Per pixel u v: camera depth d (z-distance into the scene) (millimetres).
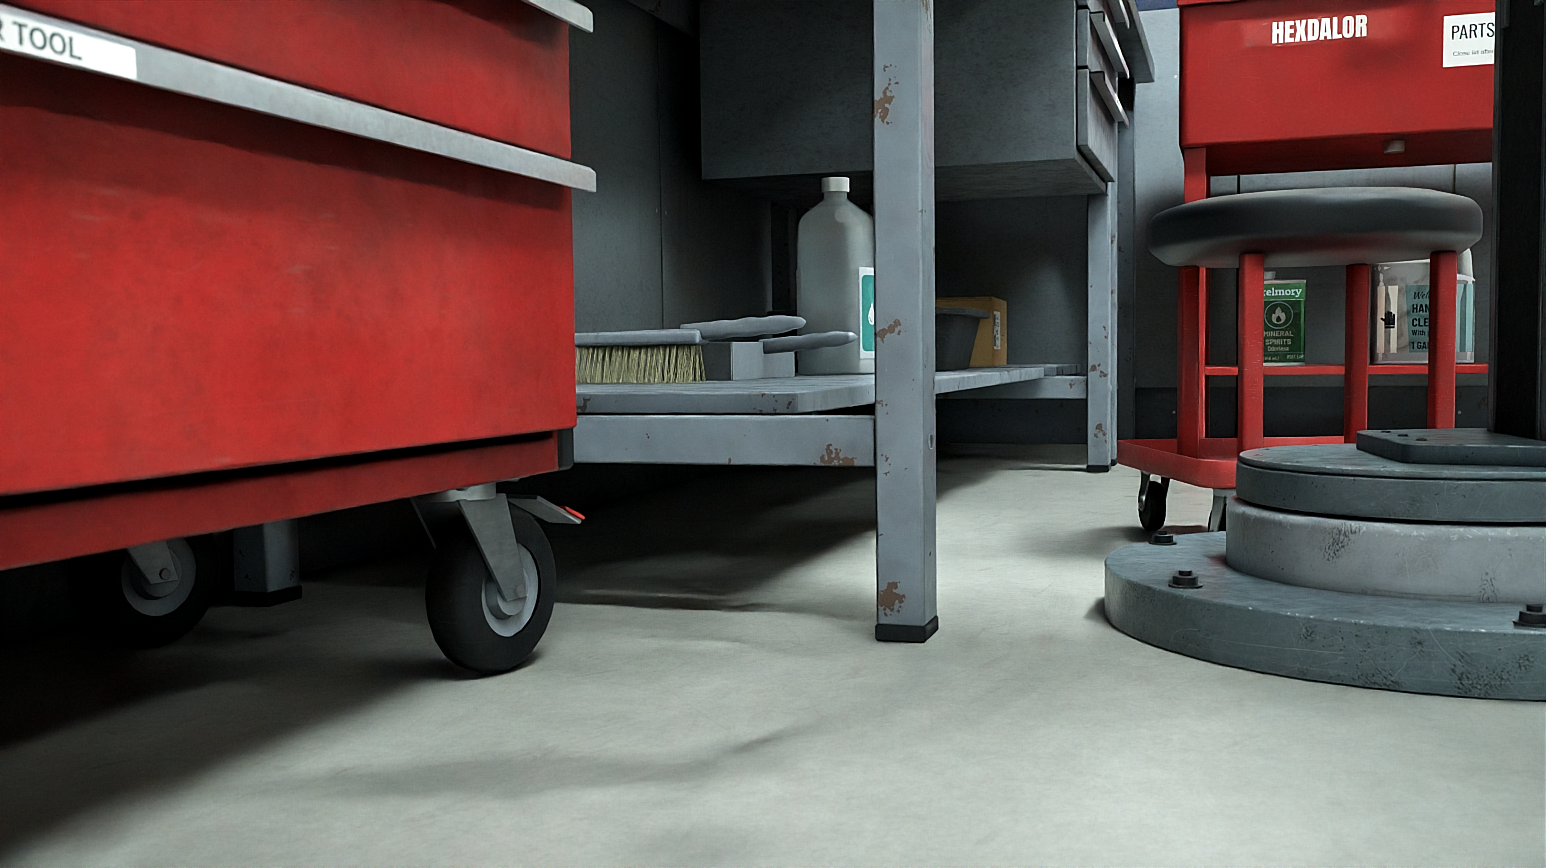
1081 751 800
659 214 2397
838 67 2225
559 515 1074
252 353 668
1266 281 2855
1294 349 2846
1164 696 925
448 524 1004
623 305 2260
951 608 1252
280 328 688
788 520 1931
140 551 1091
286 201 691
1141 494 1767
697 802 718
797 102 2250
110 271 584
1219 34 2621
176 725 884
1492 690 903
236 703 938
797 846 652
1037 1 2119
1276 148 2698
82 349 570
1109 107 2409
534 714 899
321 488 751
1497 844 643
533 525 1033
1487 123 2486
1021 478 2522
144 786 757
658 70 2392
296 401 700
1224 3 2614
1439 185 3129
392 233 777
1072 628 1155
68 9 562
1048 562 1517
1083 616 1206
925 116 1092
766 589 1366
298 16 699
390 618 1239
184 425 625
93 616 1071
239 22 658
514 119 906
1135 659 1036
